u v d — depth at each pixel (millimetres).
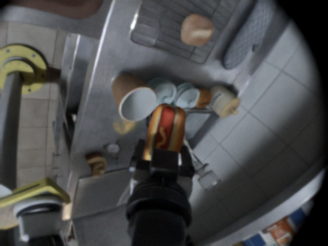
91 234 938
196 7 387
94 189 813
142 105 445
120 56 398
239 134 697
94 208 990
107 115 515
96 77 409
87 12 283
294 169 521
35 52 969
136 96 464
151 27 379
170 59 471
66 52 927
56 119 1218
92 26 323
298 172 509
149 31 384
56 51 1065
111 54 385
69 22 298
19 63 913
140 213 139
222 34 485
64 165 793
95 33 335
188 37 376
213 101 637
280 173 561
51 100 1300
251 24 468
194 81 585
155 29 387
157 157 183
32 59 988
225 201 746
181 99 546
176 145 243
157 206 147
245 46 530
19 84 874
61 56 1104
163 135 229
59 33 996
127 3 319
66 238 1235
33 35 931
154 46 419
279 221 365
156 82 483
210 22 368
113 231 1003
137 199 150
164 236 124
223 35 490
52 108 1353
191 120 711
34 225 395
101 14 314
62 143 827
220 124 771
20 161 1578
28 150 1533
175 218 136
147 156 268
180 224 132
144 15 352
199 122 757
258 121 631
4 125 610
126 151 707
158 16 366
